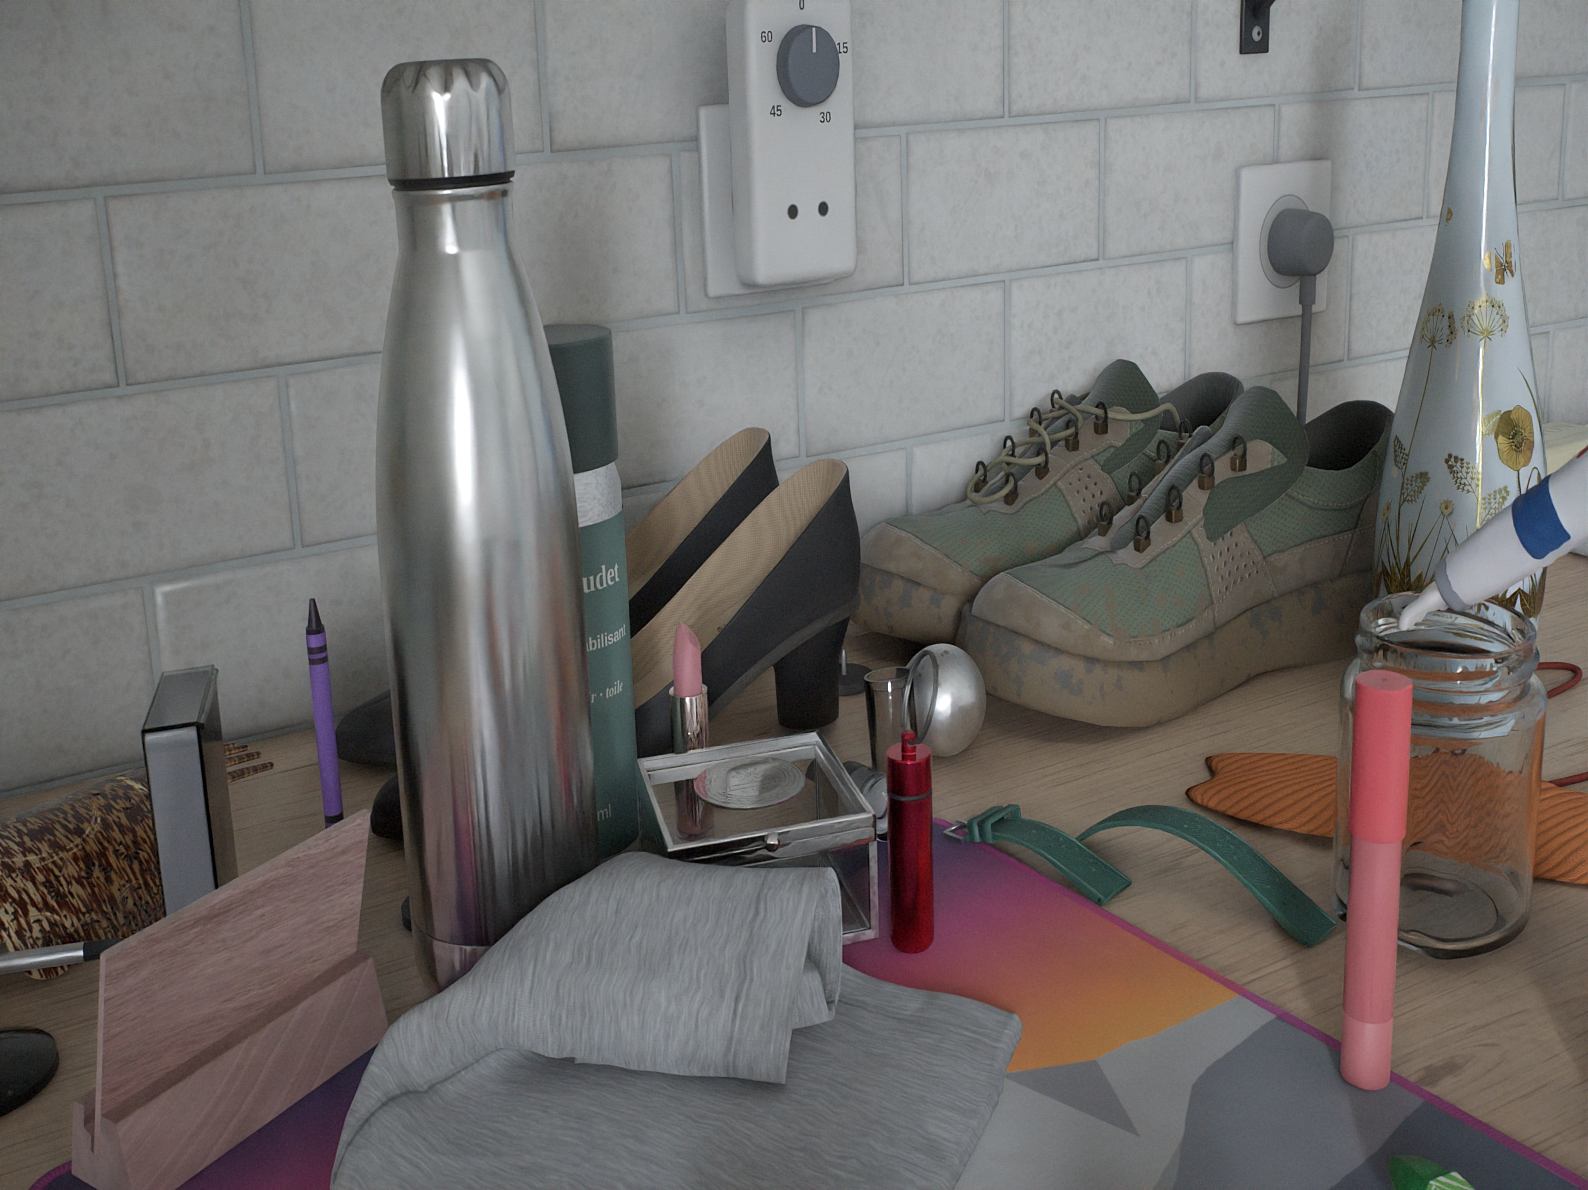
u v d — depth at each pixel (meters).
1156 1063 0.492
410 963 0.578
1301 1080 0.480
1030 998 0.530
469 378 0.485
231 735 0.784
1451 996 0.521
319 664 0.643
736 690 0.707
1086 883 0.594
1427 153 1.100
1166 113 0.988
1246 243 1.027
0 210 0.697
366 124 0.763
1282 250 1.024
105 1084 0.449
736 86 0.811
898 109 0.898
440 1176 0.441
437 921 0.522
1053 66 0.942
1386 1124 0.458
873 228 0.904
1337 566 0.808
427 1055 0.469
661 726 0.687
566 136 0.810
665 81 0.831
